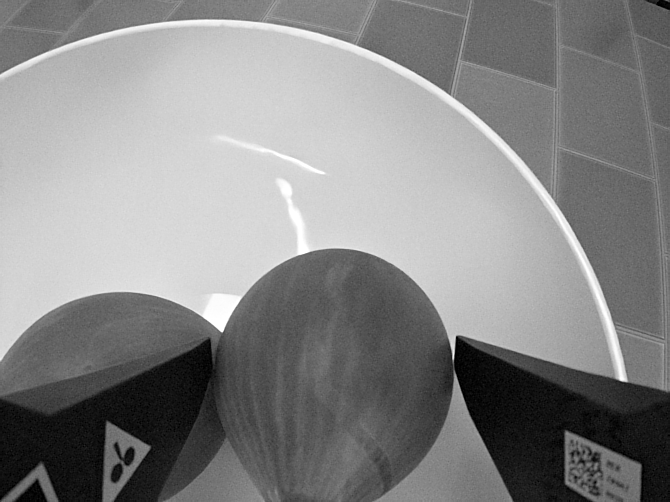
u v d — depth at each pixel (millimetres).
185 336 111
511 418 75
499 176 116
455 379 133
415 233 147
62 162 147
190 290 173
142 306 111
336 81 136
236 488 144
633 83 263
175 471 99
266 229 173
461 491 116
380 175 148
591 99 253
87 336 95
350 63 129
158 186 166
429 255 144
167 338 106
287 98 147
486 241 126
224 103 152
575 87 257
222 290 174
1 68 250
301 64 136
